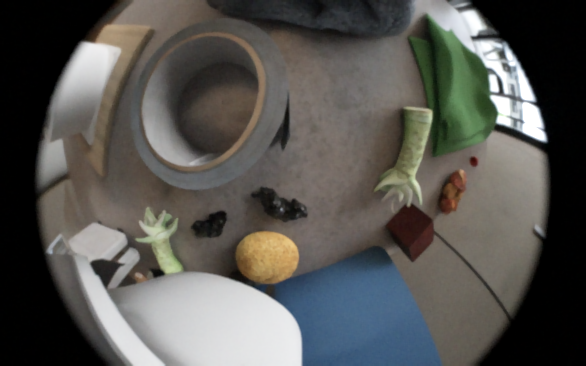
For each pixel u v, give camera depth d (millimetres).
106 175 89
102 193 94
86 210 88
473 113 102
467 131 95
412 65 93
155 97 58
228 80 90
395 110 117
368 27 56
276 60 57
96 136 57
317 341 111
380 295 133
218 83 90
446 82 77
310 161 128
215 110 99
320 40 83
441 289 112
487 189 167
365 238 182
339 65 95
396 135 128
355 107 113
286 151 122
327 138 122
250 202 136
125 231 126
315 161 129
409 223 149
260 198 124
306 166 130
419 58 86
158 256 119
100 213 103
